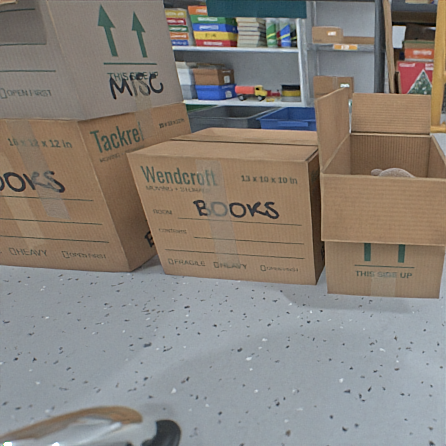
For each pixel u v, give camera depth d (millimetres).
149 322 562
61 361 483
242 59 2847
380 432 404
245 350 514
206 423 407
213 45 2511
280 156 582
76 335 530
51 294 619
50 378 456
